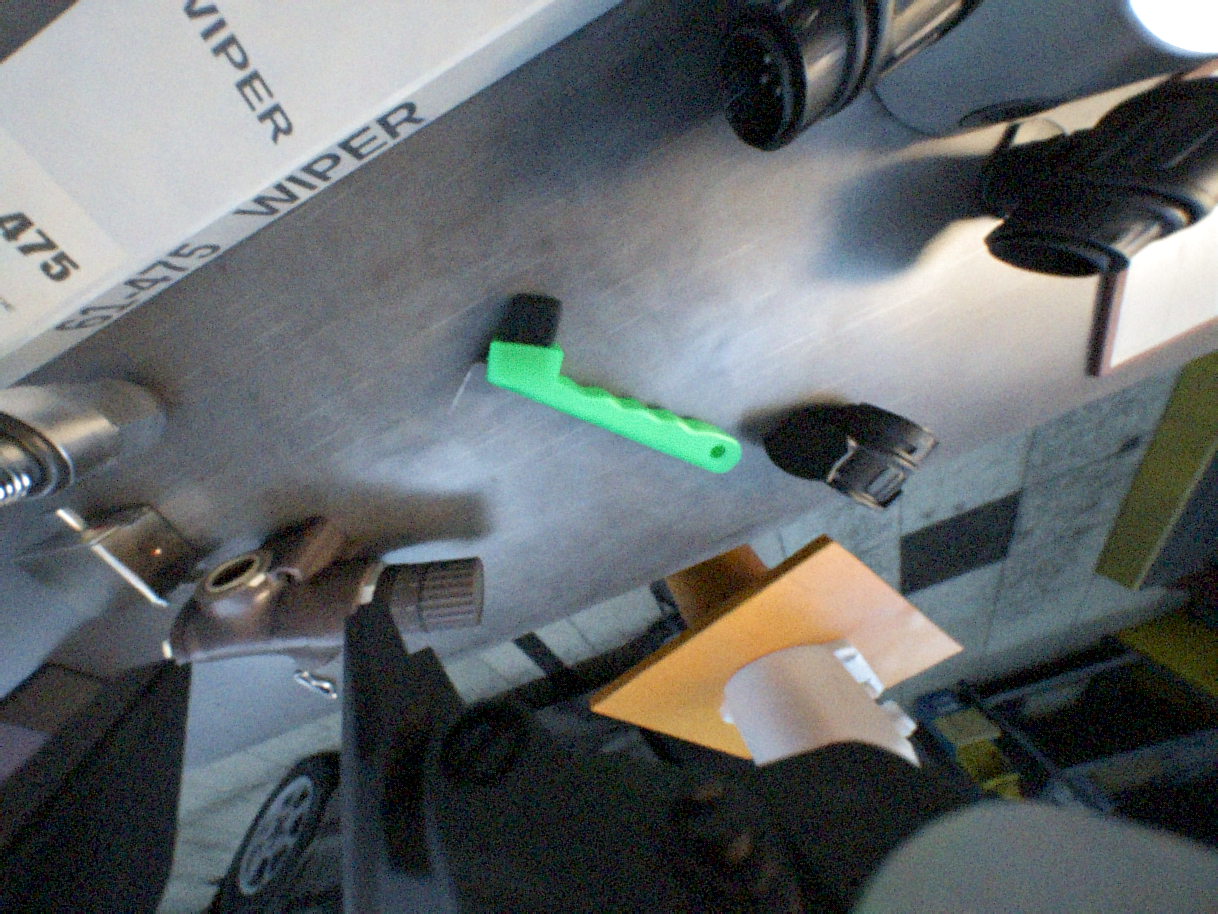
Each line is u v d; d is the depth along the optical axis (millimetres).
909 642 372
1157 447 1501
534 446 188
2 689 242
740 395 185
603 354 168
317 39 93
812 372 183
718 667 360
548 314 144
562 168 132
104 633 225
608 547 230
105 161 101
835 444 164
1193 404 1356
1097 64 92
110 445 129
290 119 100
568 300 154
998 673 2474
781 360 178
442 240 139
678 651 339
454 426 178
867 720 301
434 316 152
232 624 157
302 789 1984
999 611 2070
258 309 145
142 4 88
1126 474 1596
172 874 2843
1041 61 97
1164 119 104
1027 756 2417
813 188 142
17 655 227
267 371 157
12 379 144
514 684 1962
